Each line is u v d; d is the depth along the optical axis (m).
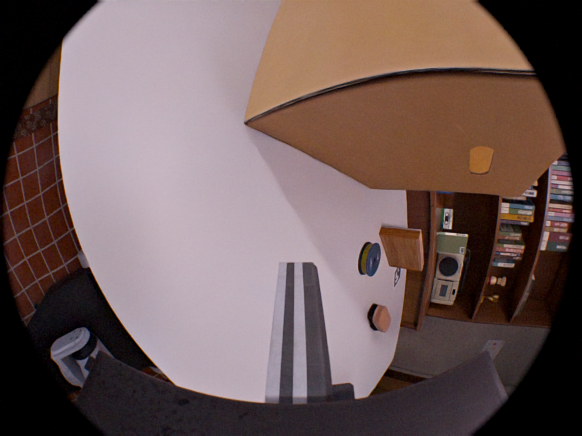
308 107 0.167
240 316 0.231
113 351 0.485
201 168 0.191
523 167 0.122
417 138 0.175
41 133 0.331
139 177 0.150
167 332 0.168
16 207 0.276
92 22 0.065
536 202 0.470
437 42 0.075
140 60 0.125
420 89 0.105
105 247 0.130
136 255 0.151
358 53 0.118
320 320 0.058
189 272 0.188
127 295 0.143
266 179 0.246
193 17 0.146
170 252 0.174
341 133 0.207
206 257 0.200
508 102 0.065
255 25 0.207
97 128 0.113
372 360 0.622
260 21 0.211
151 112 0.148
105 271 0.129
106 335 0.479
